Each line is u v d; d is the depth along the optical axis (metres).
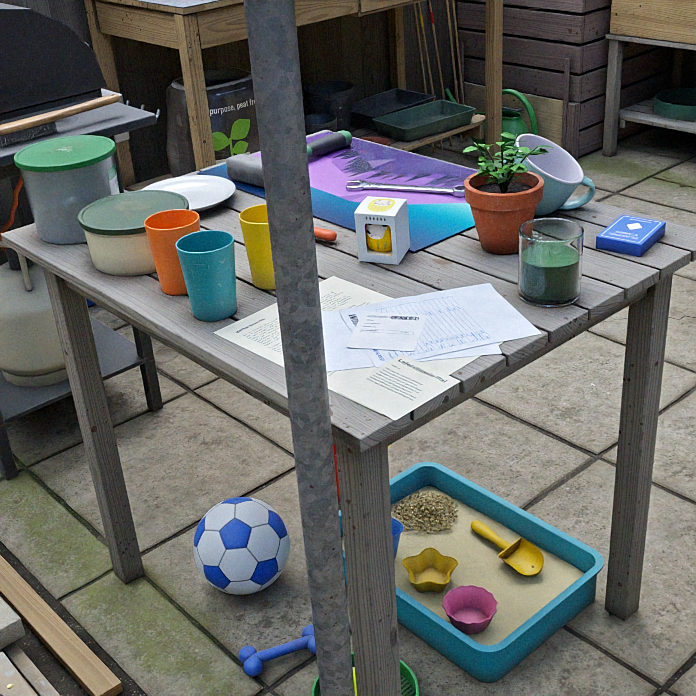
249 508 1.810
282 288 0.920
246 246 1.329
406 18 3.923
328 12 2.950
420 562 1.824
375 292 1.315
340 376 1.131
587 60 3.736
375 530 1.167
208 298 1.255
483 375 1.128
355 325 1.233
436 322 1.228
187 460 2.269
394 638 1.269
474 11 3.996
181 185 1.719
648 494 1.638
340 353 1.177
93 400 1.722
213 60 3.391
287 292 0.919
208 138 2.806
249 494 2.151
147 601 1.870
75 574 1.953
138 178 3.353
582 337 2.651
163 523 2.076
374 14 3.804
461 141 4.191
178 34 2.673
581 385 2.440
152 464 2.264
